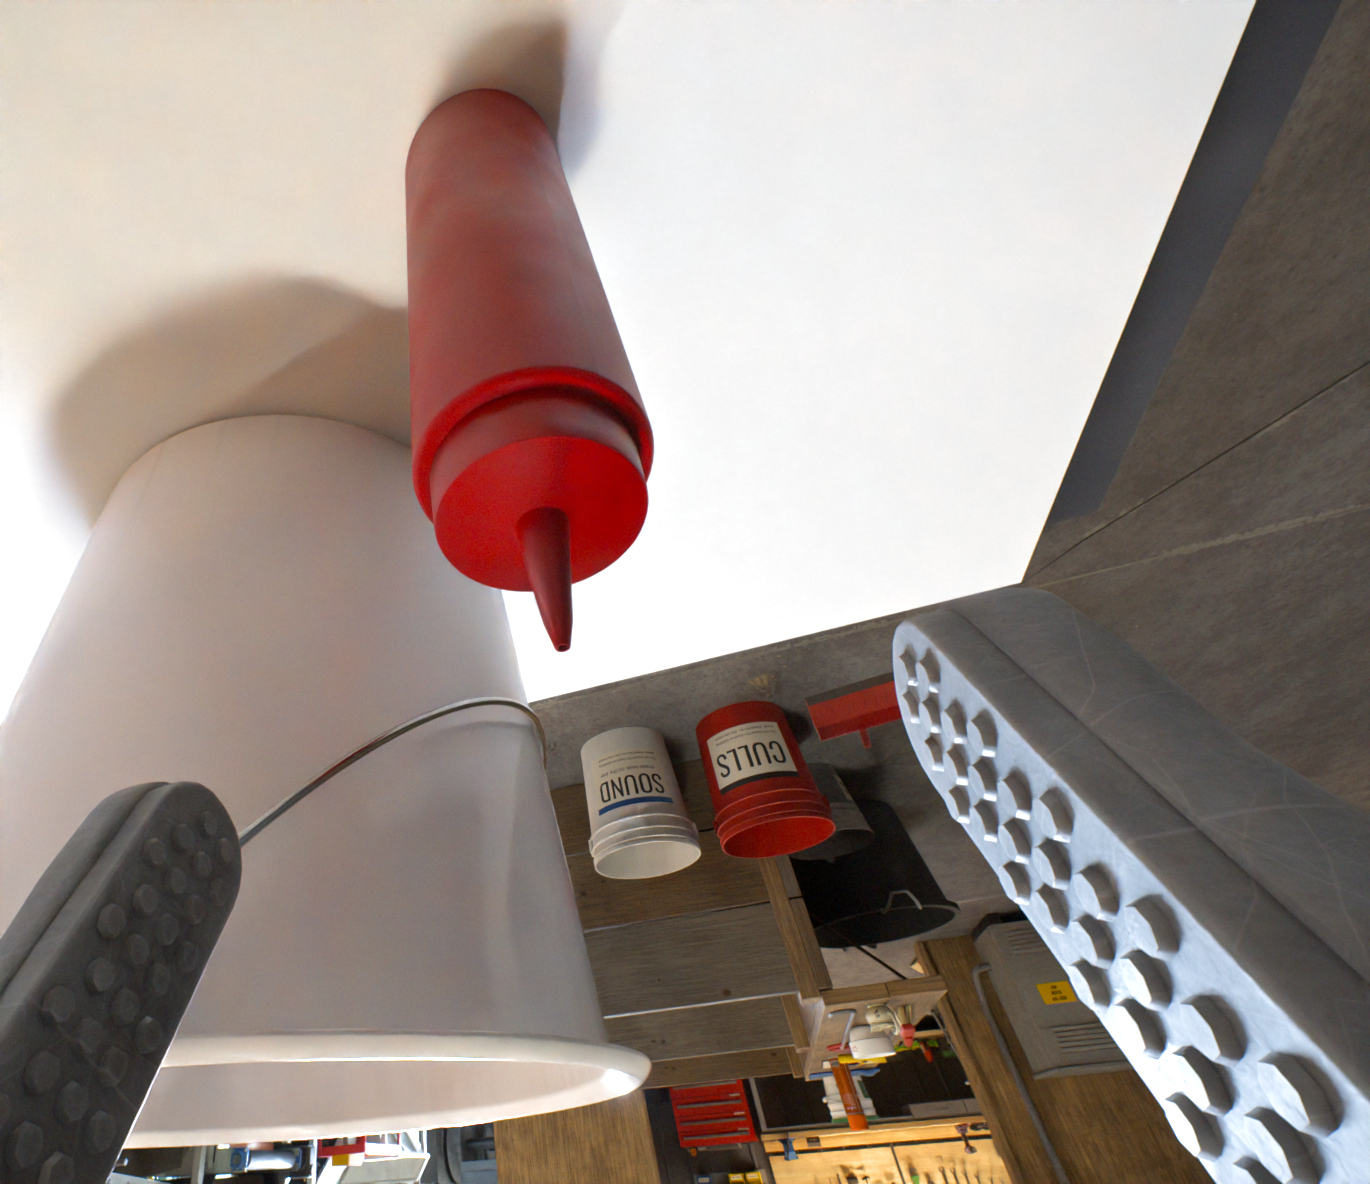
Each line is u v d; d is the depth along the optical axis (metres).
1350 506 1.631
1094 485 0.410
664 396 0.342
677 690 2.066
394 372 0.323
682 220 0.279
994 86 0.251
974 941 4.594
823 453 0.375
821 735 2.274
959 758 0.058
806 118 0.255
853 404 0.352
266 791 0.206
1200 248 0.304
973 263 0.300
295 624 0.250
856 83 0.247
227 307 0.295
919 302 0.312
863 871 2.592
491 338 0.153
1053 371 0.344
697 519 0.407
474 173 0.202
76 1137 0.058
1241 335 1.257
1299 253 1.146
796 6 0.230
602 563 0.168
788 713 2.211
